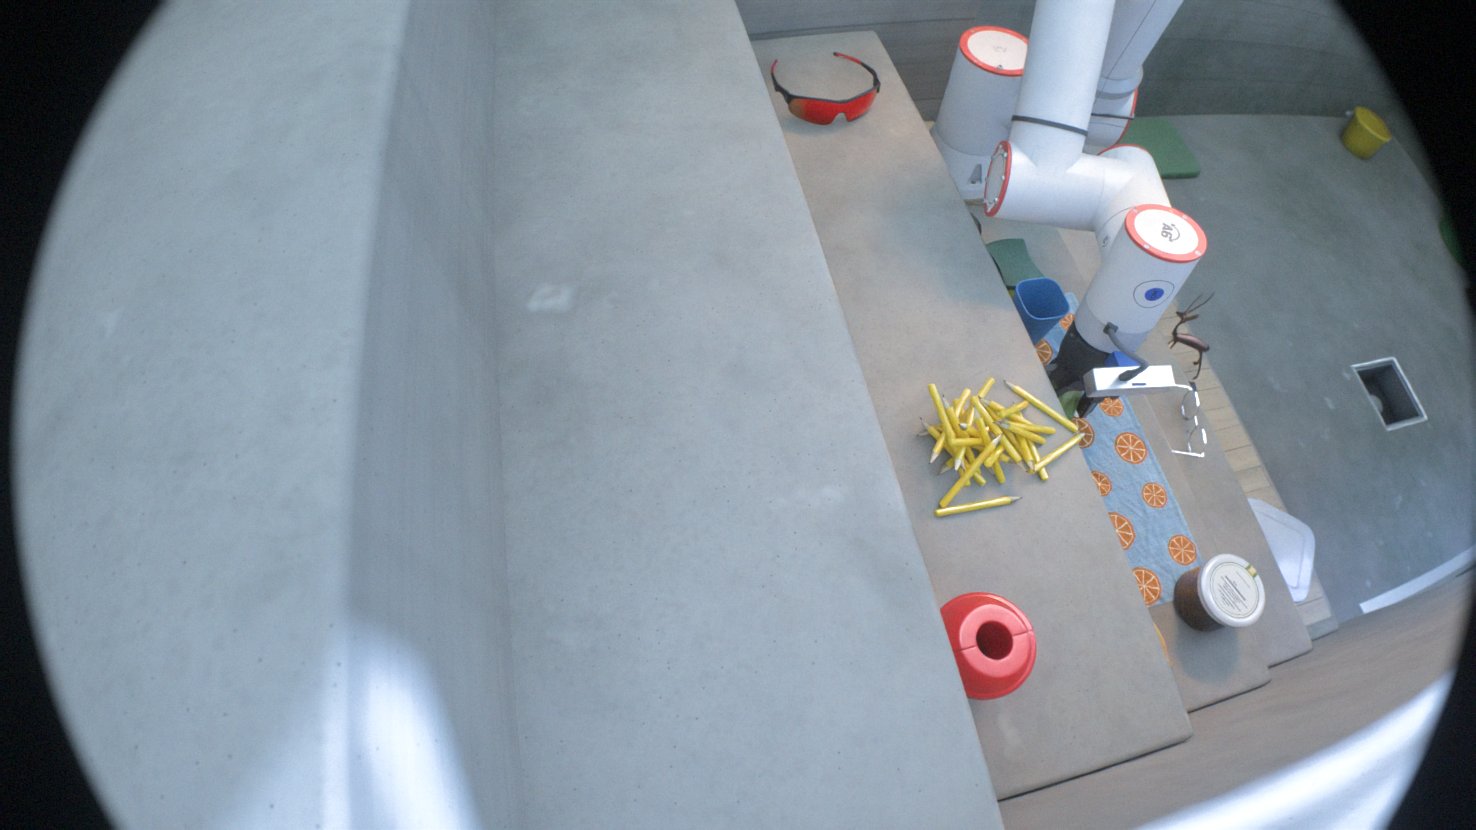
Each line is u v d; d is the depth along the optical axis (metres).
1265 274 1.670
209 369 0.237
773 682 0.362
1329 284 1.667
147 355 0.240
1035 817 0.408
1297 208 1.796
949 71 1.016
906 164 0.793
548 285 0.480
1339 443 1.445
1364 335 1.593
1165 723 0.517
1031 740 0.513
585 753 0.345
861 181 0.779
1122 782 0.437
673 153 0.542
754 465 0.419
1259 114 1.993
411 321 0.303
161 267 0.261
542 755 0.344
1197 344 1.236
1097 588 0.568
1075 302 0.929
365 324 0.254
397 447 0.266
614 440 0.426
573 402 0.437
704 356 0.455
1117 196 0.619
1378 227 1.788
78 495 0.213
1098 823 0.344
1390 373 1.572
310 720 0.184
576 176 0.529
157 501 0.213
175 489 0.215
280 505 0.214
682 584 0.385
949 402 0.648
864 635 0.374
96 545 0.205
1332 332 1.592
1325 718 0.402
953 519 0.595
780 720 0.354
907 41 0.953
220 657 0.191
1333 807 0.223
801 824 0.331
